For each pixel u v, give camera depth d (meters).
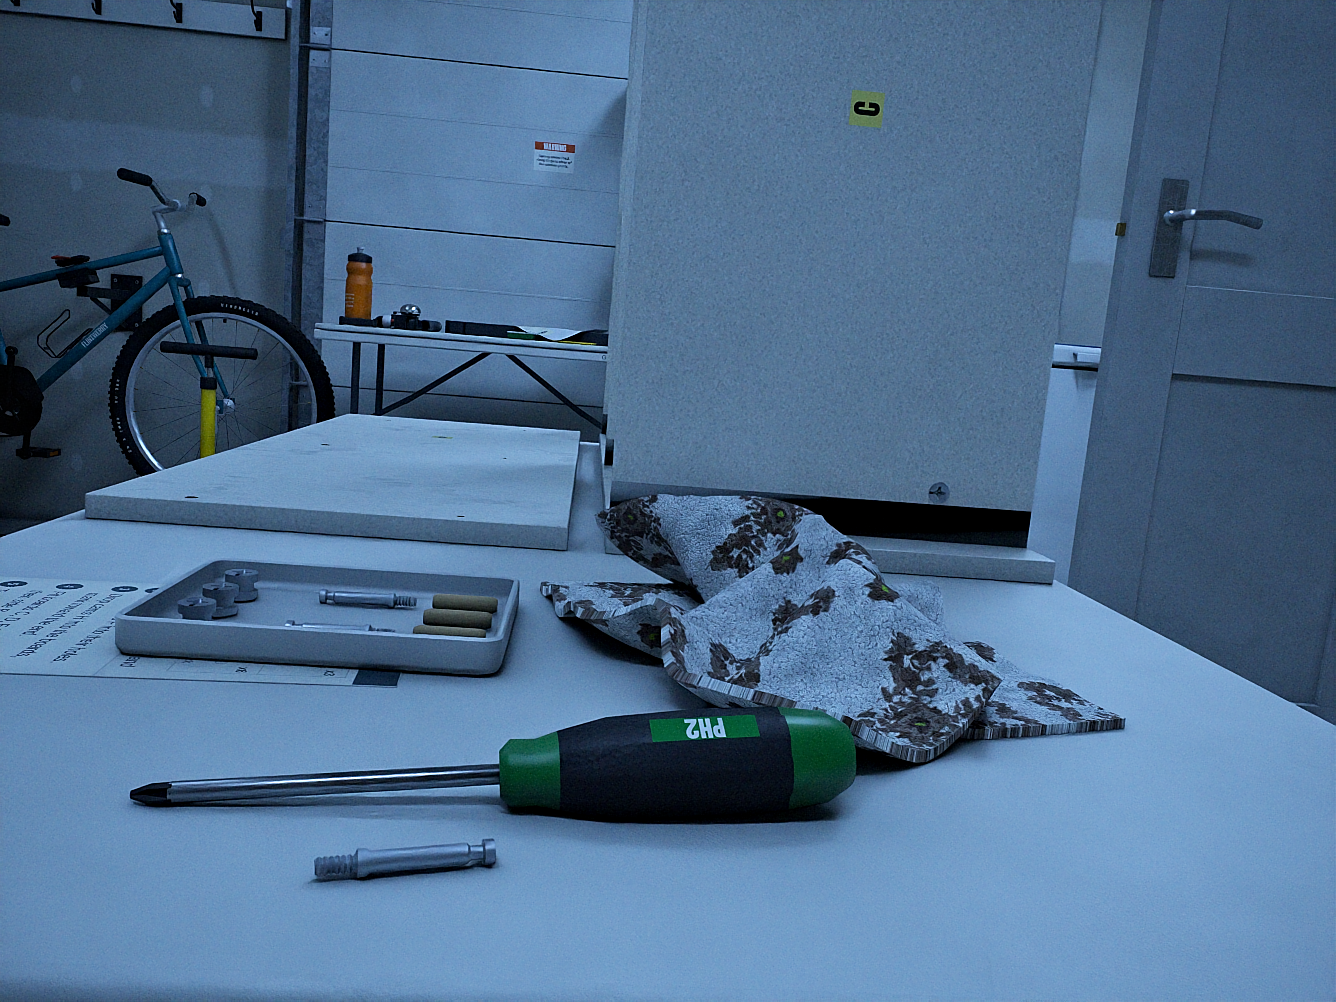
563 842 0.290
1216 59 1.640
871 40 0.688
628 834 0.297
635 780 0.299
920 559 0.700
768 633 0.460
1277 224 1.696
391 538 0.675
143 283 3.487
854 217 0.705
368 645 0.413
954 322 0.720
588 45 3.404
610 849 0.288
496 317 3.521
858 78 0.691
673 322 0.708
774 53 0.685
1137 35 3.565
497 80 3.403
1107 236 3.666
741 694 0.372
